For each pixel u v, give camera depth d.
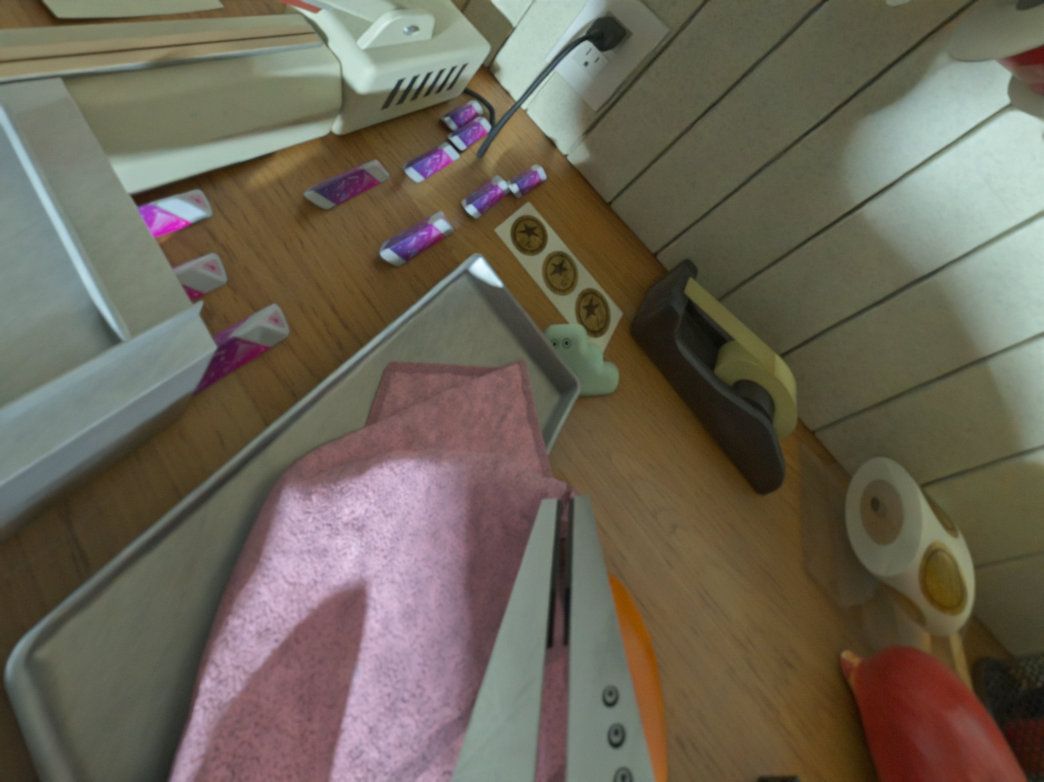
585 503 0.134
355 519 0.148
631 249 0.379
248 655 0.121
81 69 0.165
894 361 0.315
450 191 0.305
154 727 0.115
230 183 0.223
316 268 0.219
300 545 0.138
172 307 0.134
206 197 0.212
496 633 0.131
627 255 0.370
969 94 0.271
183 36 0.200
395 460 0.162
